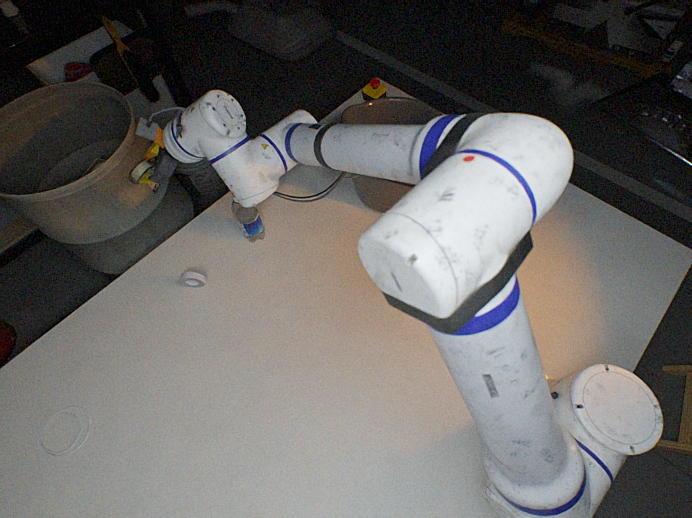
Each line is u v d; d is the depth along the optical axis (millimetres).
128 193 1442
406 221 342
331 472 911
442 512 867
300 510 876
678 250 1172
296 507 879
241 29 2774
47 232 1491
